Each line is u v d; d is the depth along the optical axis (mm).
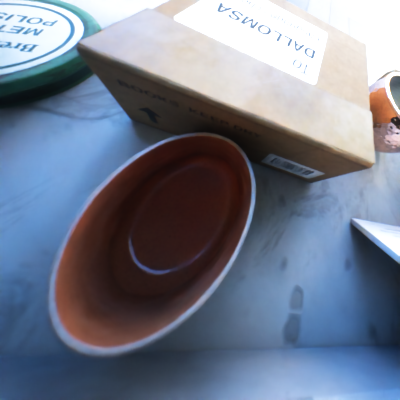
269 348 120
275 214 165
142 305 94
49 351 91
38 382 76
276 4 198
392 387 103
